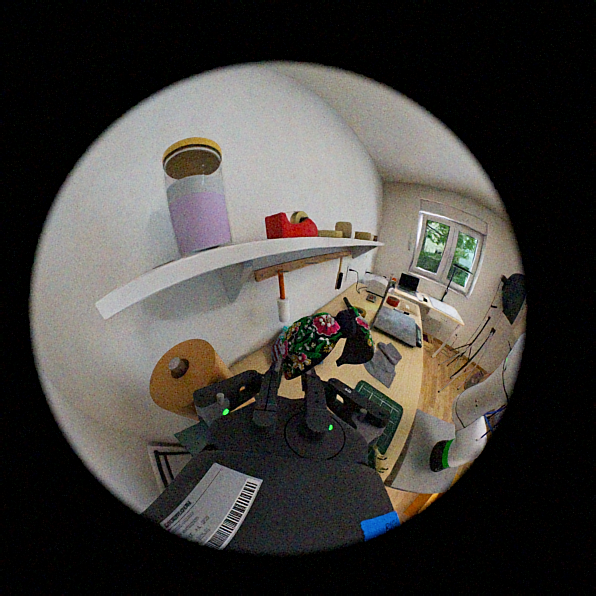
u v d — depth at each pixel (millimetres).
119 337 164
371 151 399
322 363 448
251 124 110
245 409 55
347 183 465
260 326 507
